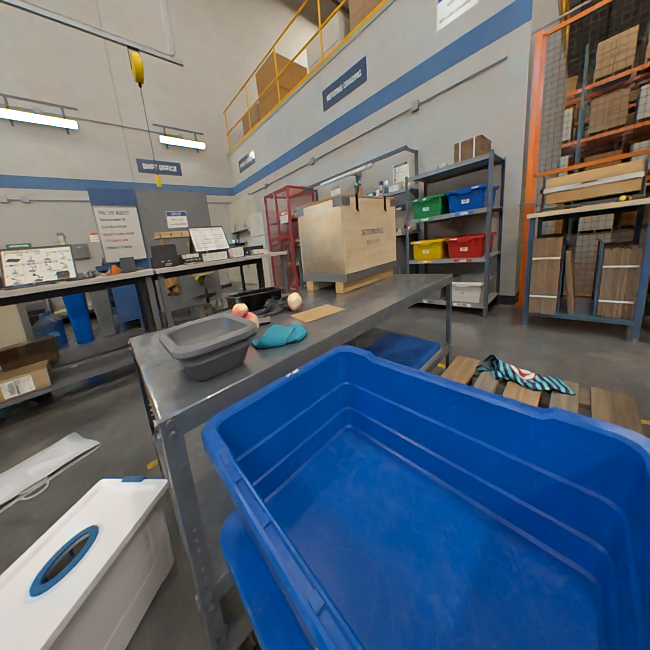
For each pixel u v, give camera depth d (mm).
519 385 1339
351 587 390
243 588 410
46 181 5456
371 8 4160
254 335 982
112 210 4000
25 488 1268
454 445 502
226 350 666
